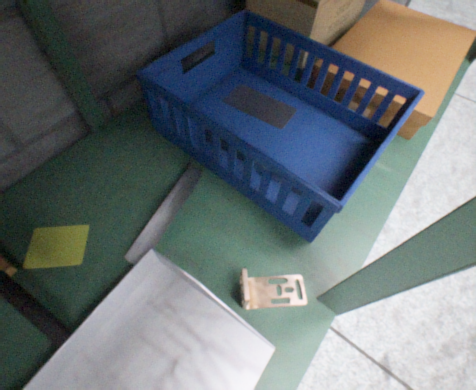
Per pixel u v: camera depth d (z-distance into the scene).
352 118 0.592
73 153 0.551
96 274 0.429
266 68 0.656
